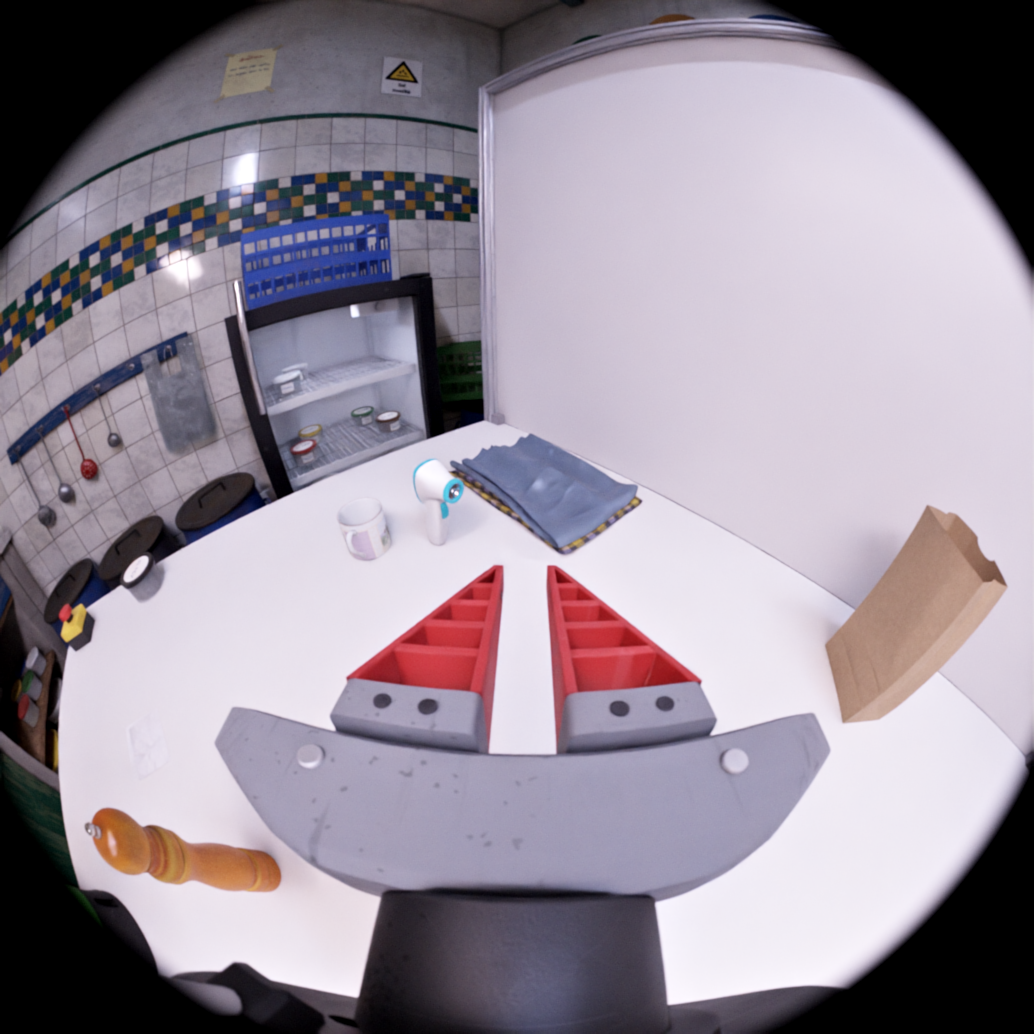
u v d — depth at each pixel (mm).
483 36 459
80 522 609
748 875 146
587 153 388
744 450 486
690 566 500
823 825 155
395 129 741
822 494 396
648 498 652
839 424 336
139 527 797
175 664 317
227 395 973
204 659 337
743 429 472
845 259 212
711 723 60
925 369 184
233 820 181
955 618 118
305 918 118
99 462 632
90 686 219
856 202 141
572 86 286
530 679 364
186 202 436
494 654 104
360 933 121
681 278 429
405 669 90
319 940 101
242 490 968
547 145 422
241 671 337
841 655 300
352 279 799
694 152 269
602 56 196
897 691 192
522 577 492
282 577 479
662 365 538
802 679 315
